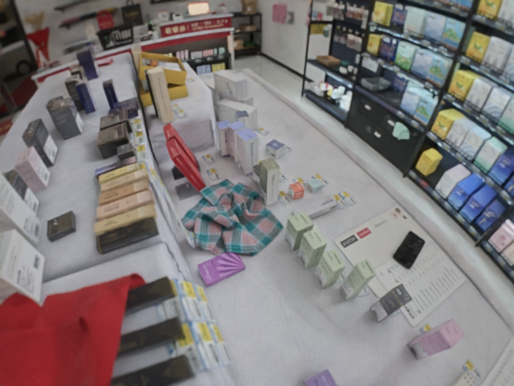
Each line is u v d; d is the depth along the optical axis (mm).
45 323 275
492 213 1457
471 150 1457
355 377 512
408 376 497
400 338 571
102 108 767
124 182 476
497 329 540
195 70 2990
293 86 3499
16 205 343
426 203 1919
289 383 511
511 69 1018
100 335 270
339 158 1101
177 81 1067
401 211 881
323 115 2892
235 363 547
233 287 692
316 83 3111
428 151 1940
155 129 967
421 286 669
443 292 648
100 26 3063
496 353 491
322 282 677
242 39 4640
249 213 845
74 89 704
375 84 2339
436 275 691
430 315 606
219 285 695
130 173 494
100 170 502
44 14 2683
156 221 427
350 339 582
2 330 229
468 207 1602
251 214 827
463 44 1208
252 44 4443
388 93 2204
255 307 651
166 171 1036
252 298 669
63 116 587
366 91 2199
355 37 2259
